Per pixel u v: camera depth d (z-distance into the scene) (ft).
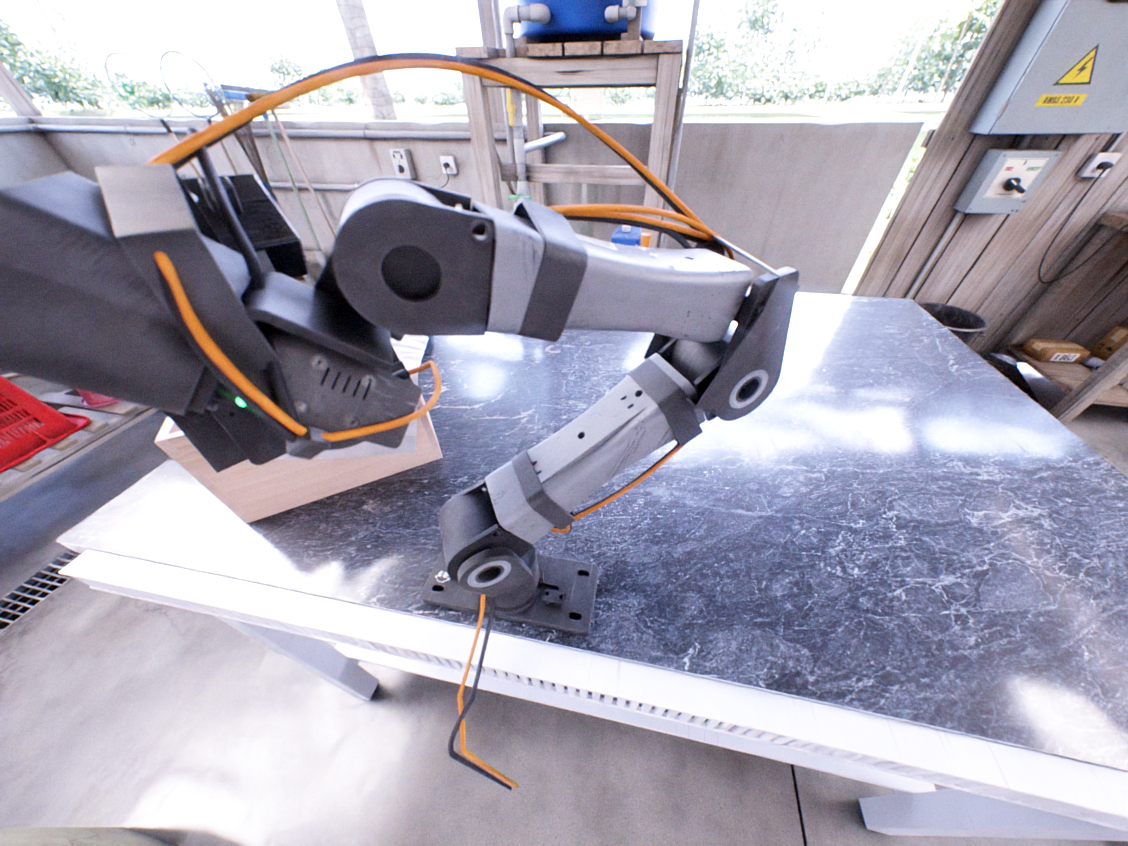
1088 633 1.236
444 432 1.994
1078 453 1.847
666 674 1.159
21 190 0.372
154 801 2.985
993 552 1.453
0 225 0.361
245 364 0.503
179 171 8.620
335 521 1.578
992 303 6.861
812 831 2.832
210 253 0.440
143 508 1.637
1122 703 1.097
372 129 7.191
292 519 1.587
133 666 3.690
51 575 4.432
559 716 3.355
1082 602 1.311
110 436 5.064
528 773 3.077
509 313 0.597
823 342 2.693
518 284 0.573
